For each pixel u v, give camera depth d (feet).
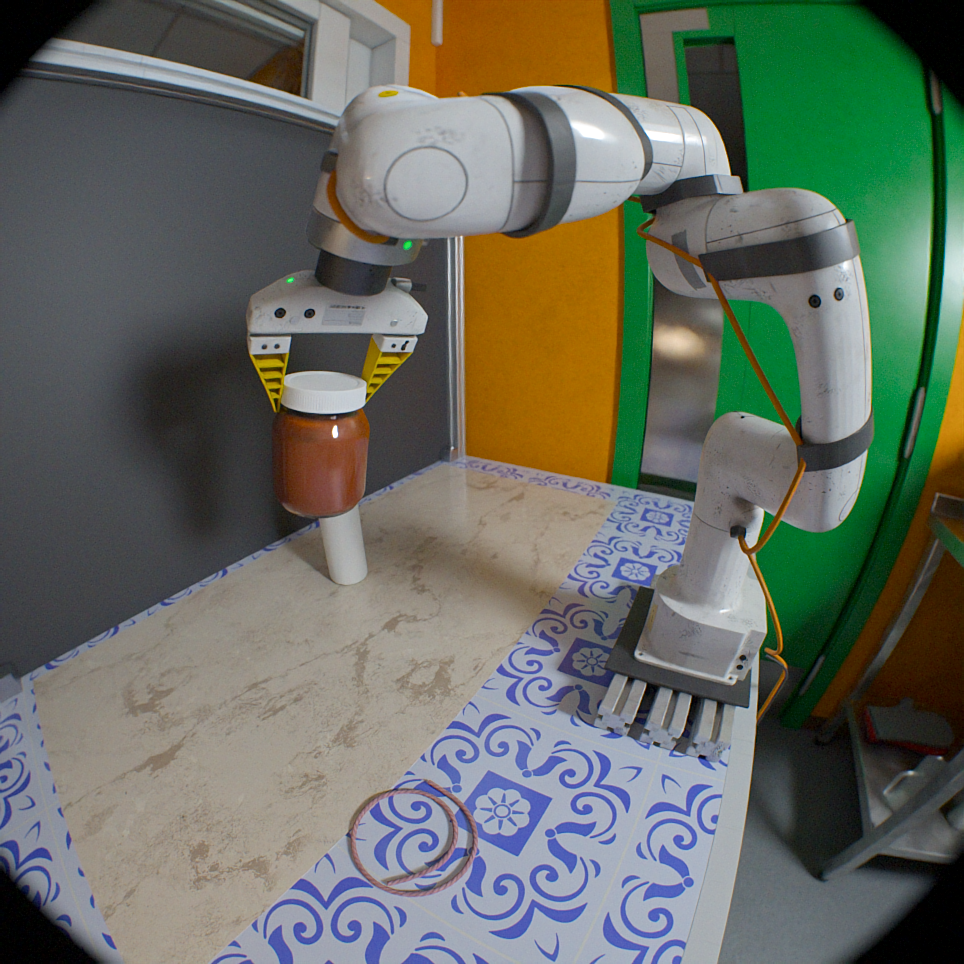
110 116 0.953
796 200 0.507
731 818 0.847
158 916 0.505
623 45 2.035
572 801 1.007
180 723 1.147
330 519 1.947
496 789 1.067
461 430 3.980
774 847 2.043
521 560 2.355
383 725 1.300
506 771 1.132
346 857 0.814
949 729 1.706
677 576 1.403
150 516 1.727
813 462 0.727
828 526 0.825
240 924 0.560
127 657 1.391
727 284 0.750
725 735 1.029
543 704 1.403
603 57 2.186
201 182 1.485
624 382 3.207
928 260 1.567
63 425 1.249
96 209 1.098
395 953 0.567
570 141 0.476
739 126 4.152
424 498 3.158
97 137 0.953
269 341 0.823
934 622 2.121
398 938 0.606
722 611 1.247
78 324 1.208
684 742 1.157
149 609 1.742
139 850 0.656
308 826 0.888
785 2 1.278
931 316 1.693
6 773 0.673
